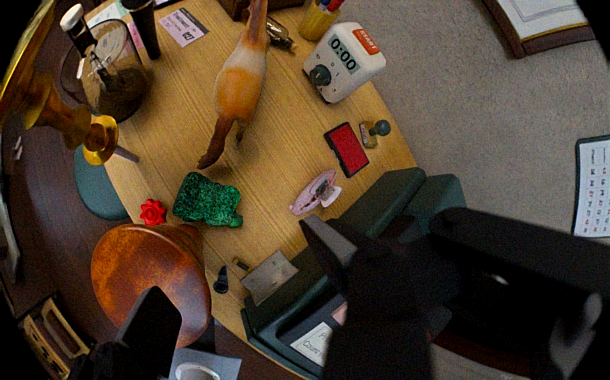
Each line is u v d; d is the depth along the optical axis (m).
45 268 0.375
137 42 0.212
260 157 0.305
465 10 0.162
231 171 0.286
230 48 0.289
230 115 0.181
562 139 0.129
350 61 0.245
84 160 0.325
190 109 0.263
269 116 0.314
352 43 0.229
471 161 0.327
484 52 0.187
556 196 0.171
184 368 0.304
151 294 0.058
